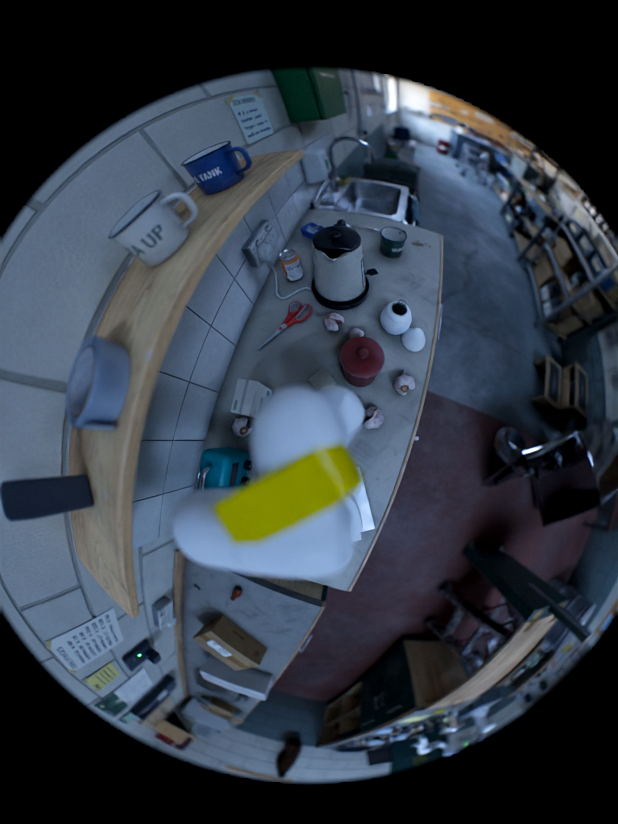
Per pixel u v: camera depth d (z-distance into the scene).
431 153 1.439
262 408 0.170
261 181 0.192
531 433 1.218
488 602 1.146
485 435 1.305
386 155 0.703
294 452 0.147
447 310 1.395
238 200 0.193
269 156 0.203
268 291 0.654
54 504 0.132
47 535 0.157
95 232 0.123
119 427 0.192
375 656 1.281
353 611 1.372
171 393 0.456
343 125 0.378
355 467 0.162
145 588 0.446
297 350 0.624
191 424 0.566
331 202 0.670
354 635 1.345
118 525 0.189
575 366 0.805
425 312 0.569
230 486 0.501
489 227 1.302
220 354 0.594
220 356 0.597
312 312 0.625
